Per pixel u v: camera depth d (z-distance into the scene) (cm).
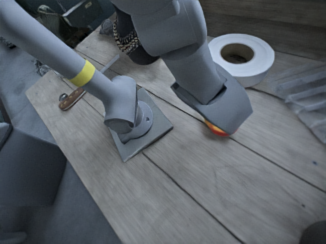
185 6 15.7
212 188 31.4
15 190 91.9
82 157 43.7
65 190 119.1
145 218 31.8
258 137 34.1
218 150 34.9
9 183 89.3
